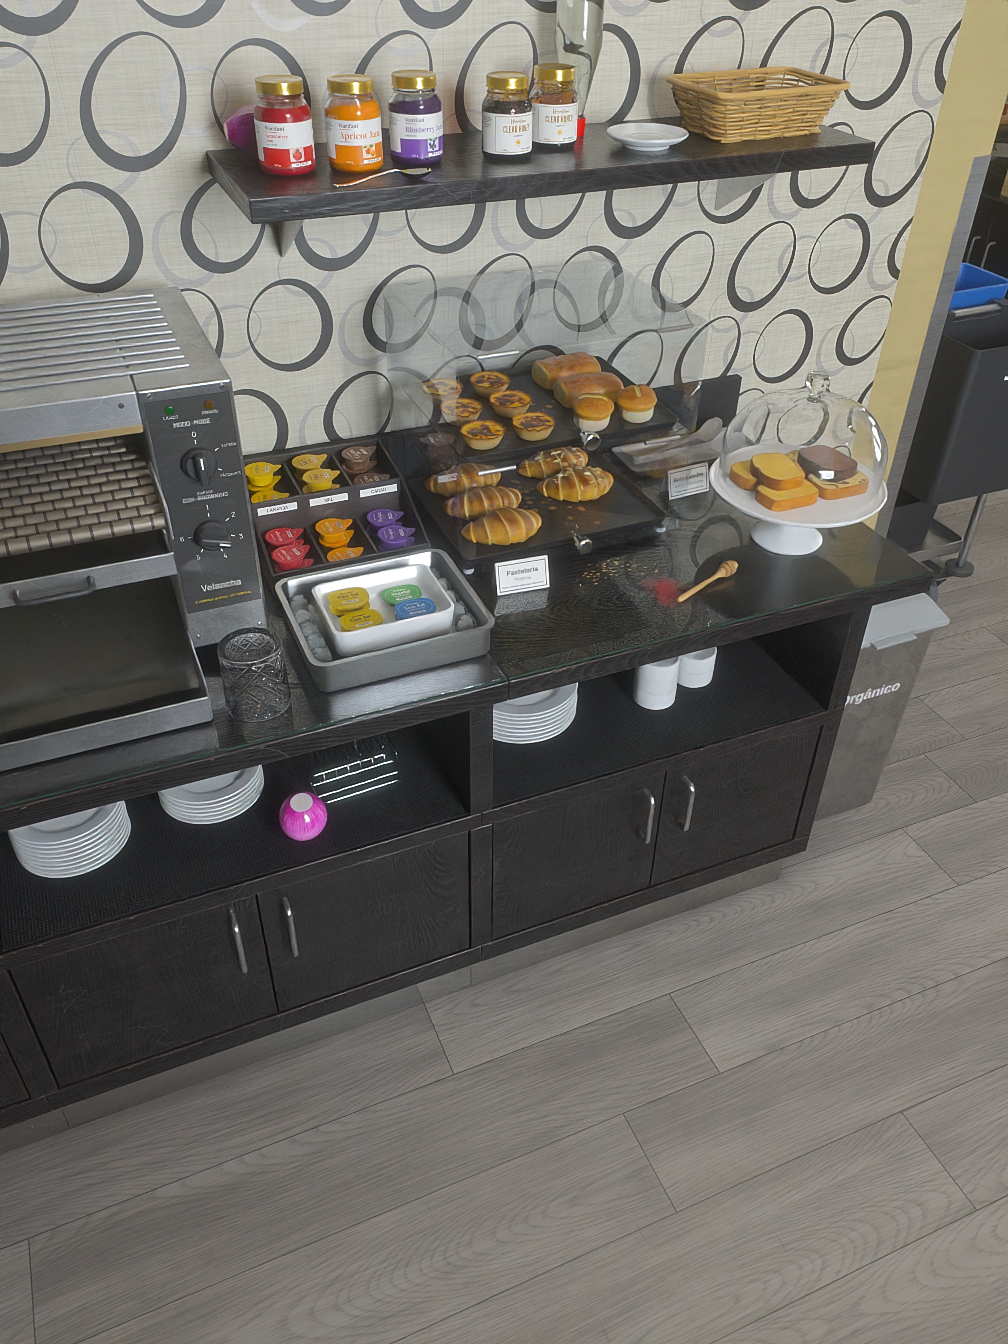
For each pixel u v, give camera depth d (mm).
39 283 1517
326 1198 1809
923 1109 1956
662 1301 1692
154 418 1270
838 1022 2095
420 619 1486
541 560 1644
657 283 1911
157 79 1435
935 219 2076
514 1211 1796
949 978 2182
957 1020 2105
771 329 2069
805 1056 2035
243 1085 1969
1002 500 3796
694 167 1520
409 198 1386
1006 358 2416
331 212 1357
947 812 2558
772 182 1888
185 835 1715
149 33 1403
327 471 1728
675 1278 1719
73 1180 1828
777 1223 1790
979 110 1975
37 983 1595
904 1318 1681
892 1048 2053
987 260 4309
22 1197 1805
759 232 1935
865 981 2172
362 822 1743
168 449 1299
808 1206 1813
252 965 1764
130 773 1318
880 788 2620
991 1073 2016
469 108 1613
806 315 2083
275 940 1751
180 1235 1759
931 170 2008
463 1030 2066
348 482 1723
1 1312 1668
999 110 1992
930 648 3085
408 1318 1666
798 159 1579
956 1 1833
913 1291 1712
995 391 2467
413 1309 1676
